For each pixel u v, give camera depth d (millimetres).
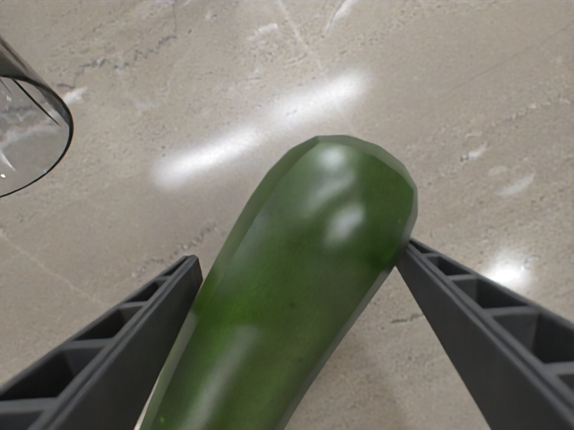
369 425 151
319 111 161
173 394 87
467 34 159
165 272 92
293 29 165
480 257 152
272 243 76
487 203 154
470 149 156
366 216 72
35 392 54
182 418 84
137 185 165
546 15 157
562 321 52
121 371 58
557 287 150
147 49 169
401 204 74
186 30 168
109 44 171
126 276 163
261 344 79
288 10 166
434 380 151
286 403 87
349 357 154
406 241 82
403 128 158
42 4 174
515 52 157
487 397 54
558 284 150
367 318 154
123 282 163
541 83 155
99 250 164
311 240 73
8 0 176
